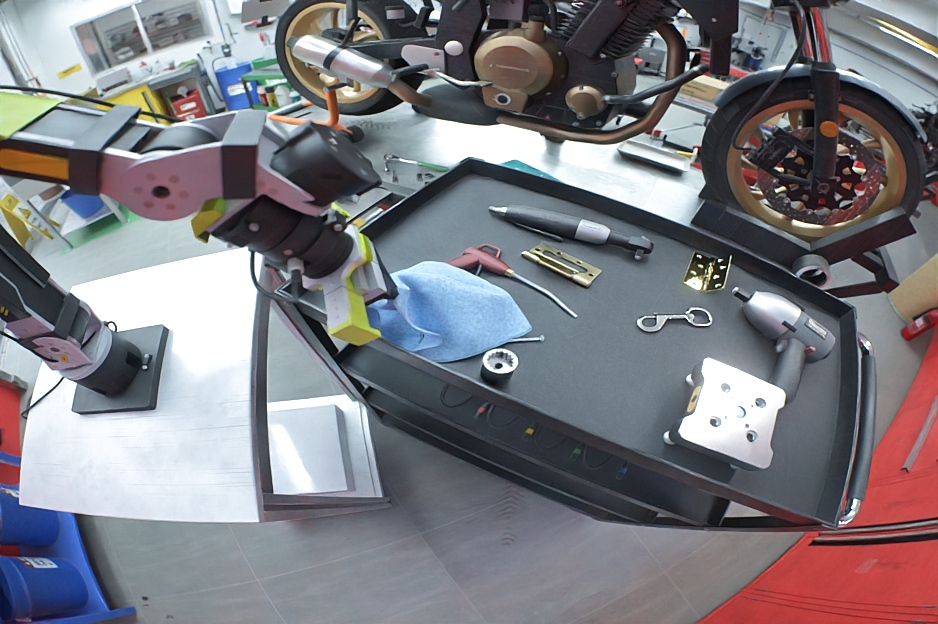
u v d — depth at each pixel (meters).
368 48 0.797
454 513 1.118
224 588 0.890
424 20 0.653
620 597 0.896
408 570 0.990
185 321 0.451
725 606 0.768
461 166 0.637
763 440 0.317
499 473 1.025
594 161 1.054
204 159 0.165
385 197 0.920
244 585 0.909
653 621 0.817
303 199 0.213
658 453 0.363
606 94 0.673
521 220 0.561
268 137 0.219
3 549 0.629
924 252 2.178
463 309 0.426
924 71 1.462
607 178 0.992
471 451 0.799
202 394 0.388
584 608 0.881
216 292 0.481
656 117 0.679
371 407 0.920
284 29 0.857
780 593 0.654
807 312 0.483
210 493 0.318
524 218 0.556
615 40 0.540
